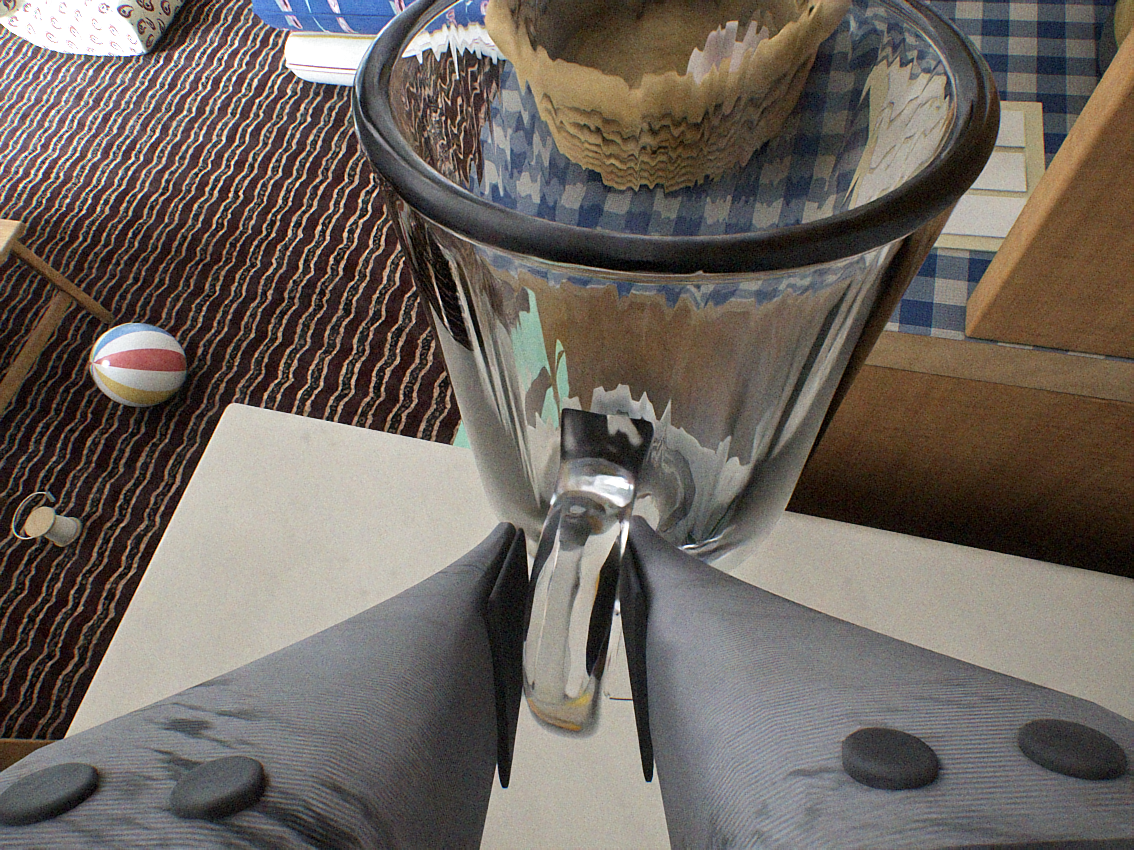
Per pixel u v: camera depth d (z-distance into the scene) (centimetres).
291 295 156.7
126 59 204.2
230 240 166.9
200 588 38.2
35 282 171.3
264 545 38.6
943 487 41.6
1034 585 31.8
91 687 36.8
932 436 36.5
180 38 204.3
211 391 149.1
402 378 142.9
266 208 169.4
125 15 188.7
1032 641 30.9
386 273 155.1
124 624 38.0
